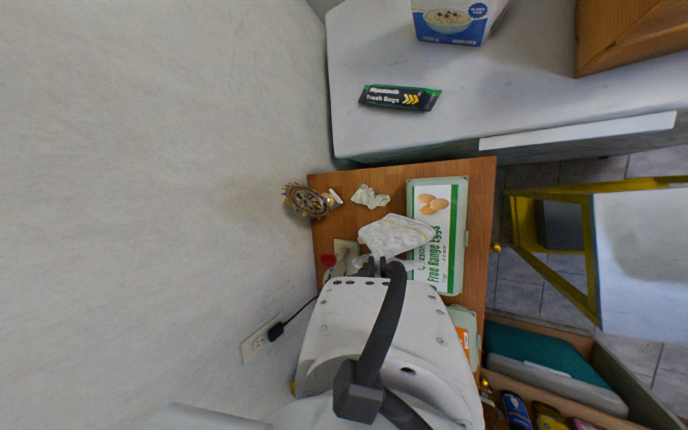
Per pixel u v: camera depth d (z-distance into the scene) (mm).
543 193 585
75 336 209
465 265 377
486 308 1143
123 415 242
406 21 405
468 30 326
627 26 214
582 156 744
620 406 661
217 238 337
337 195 499
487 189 337
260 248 417
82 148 209
